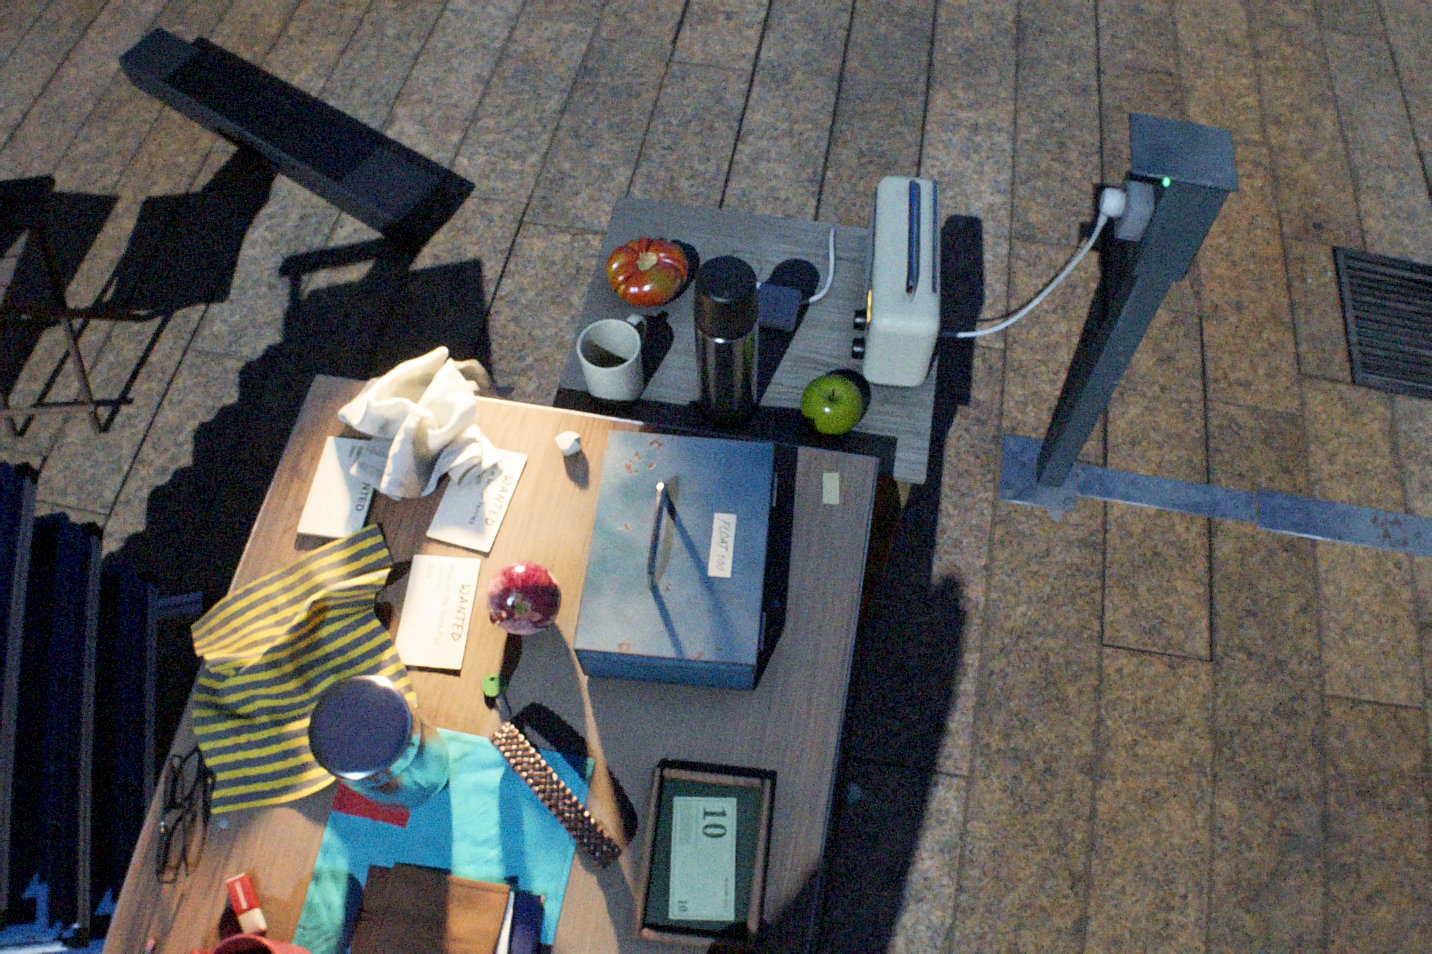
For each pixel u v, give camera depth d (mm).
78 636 1429
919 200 1374
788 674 1121
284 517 1216
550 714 1105
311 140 2365
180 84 2481
